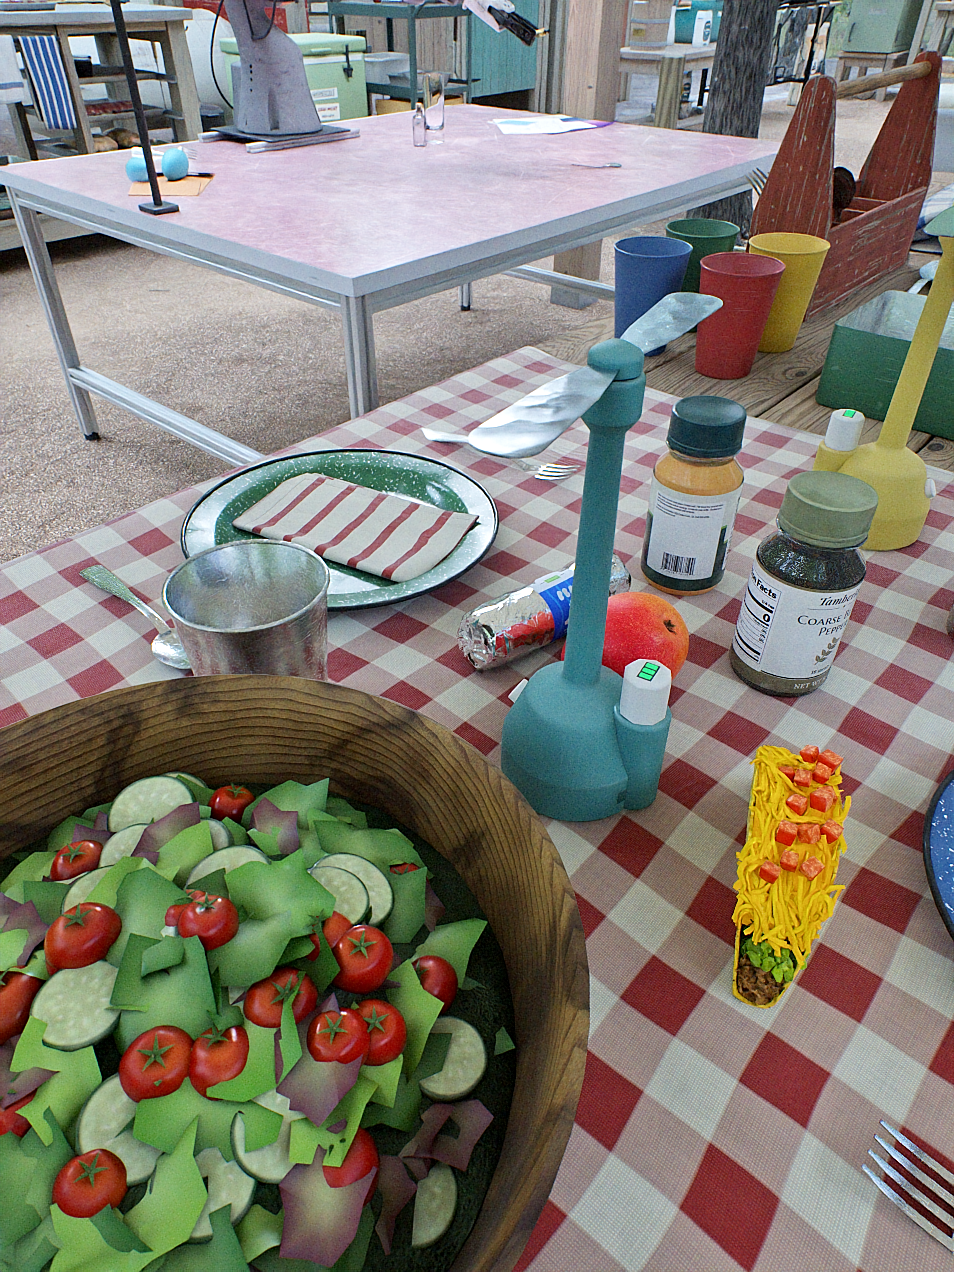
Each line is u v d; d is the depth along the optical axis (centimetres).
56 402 281.3
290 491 77.5
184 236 177.0
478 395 98.0
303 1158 26.9
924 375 66.5
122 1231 25.2
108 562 70.3
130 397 230.1
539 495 79.8
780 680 56.8
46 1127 26.9
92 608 65.5
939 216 56.6
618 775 47.8
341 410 278.5
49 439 260.0
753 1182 35.2
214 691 41.4
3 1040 29.5
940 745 54.5
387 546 70.6
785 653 55.4
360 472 80.5
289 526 73.4
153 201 184.0
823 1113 37.3
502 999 34.1
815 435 89.7
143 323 342.0
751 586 55.8
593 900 45.4
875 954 43.1
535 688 48.7
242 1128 27.5
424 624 64.2
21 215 221.8
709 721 56.1
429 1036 31.7
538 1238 33.6
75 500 231.2
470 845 38.4
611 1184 35.1
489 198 198.1
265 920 32.5
